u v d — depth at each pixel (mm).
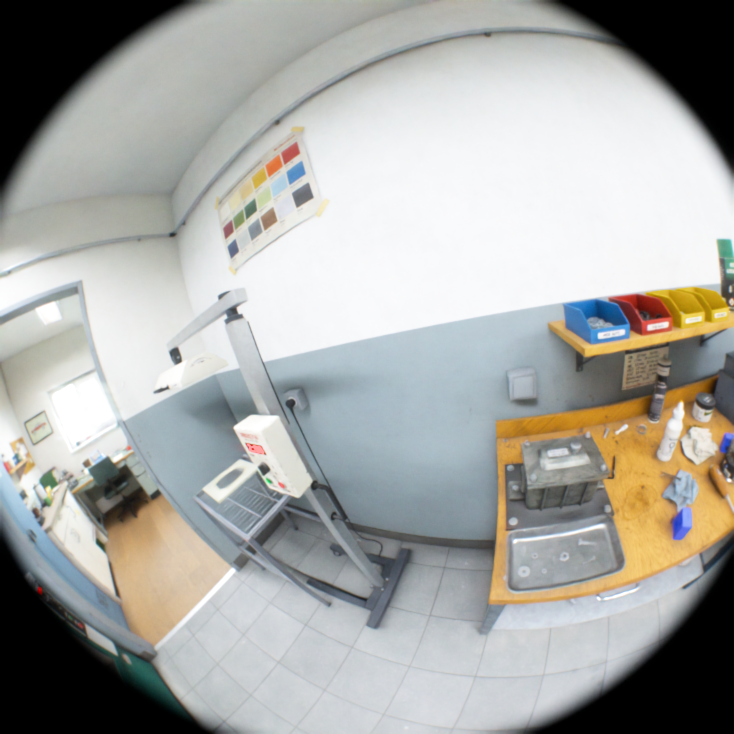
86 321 597
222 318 1094
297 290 833
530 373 562
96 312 654
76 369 1542
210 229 921
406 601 779
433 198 543
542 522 347
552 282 495
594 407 521
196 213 930
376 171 566
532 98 276
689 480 142
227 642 489
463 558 939
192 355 1202
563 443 415
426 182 530
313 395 995
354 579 975
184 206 958
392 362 783
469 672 304
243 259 885
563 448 386
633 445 371
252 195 753
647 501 218
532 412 639
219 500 829
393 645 540
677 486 163
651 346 385
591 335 316
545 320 539
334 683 338
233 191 778
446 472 860
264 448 482
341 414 967
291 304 868
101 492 1475
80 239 488
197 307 1180
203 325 553
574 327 392
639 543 158
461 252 573
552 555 263
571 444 365
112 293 736
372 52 340
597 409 510
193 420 1144
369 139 525
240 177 740
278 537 1374
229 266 940
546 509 372
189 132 588
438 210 552
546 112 283
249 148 673
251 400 1234
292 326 905
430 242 596
